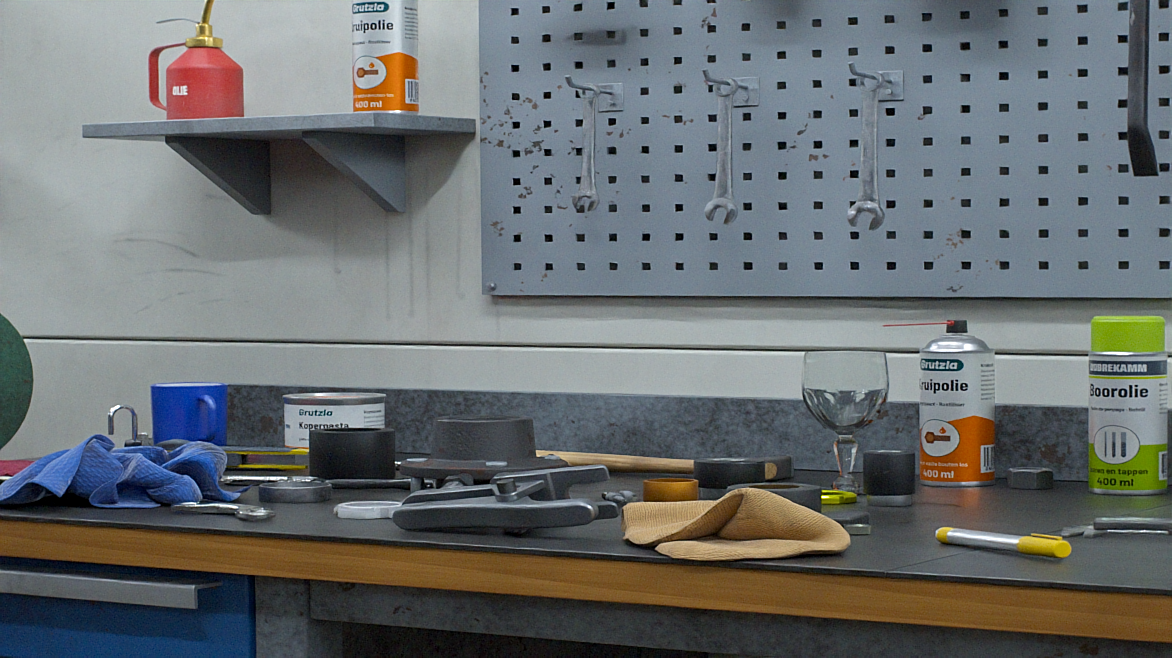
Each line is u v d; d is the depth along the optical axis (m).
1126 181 2.404
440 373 2.830
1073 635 1.704
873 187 2.482
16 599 2.244
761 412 2.604
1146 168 2.342
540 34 2.727
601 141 2.694
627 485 2.428
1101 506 2.200
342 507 2.146
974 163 2.481
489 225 2.770
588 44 2.697
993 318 2.495
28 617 2.238
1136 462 2.293
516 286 2.756
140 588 2.126
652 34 2.657
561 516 1.970
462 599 2.009
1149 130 2.391
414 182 2.837
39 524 2.171
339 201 2.891
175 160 3.010
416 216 2.838
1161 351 2.304
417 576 1.973
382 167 2.807
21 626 2.243
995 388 2.497
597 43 2.691
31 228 3.130
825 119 2.560
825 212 2.565
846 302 2.575
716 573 1.839
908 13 2.510
